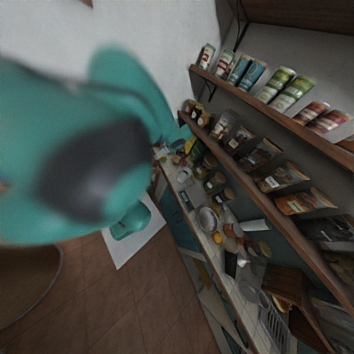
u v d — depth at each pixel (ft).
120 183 0.206
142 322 2.638
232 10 1.544
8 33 0.923
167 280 3.385
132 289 2.952
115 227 1.640
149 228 2.035
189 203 2.392
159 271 3.456
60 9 0.966
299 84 0.976
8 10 0.846
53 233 0.307
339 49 1.031
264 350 1.369
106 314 2.500
